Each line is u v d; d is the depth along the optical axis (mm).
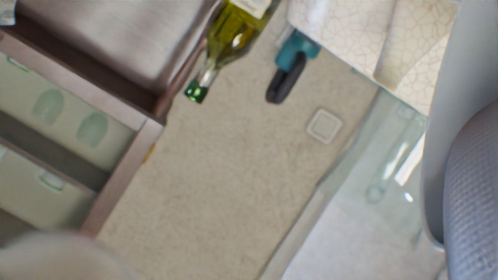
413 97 529
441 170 295
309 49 2958
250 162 3192
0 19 276
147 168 3175
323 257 6522
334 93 3167
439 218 279
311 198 3212
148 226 3210
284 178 3208
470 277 134
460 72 306
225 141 3174
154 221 3208
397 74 473
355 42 521
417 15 481
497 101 149
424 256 6563
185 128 3159
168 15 3063
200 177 3191
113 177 2800
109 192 2807
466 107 305
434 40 484
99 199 2809
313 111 3174
